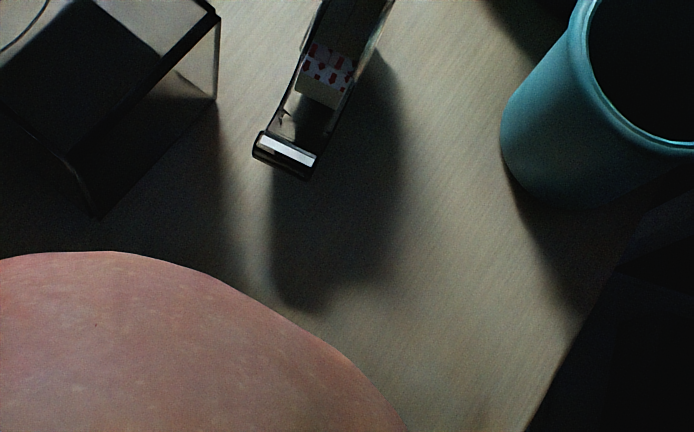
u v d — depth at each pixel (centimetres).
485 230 38.0
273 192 36.7
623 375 95.1
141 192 35.7
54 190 35.1
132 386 7.5
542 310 37.6
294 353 9.2
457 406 35.8
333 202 37.1
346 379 9.8
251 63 38.0
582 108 30.9
